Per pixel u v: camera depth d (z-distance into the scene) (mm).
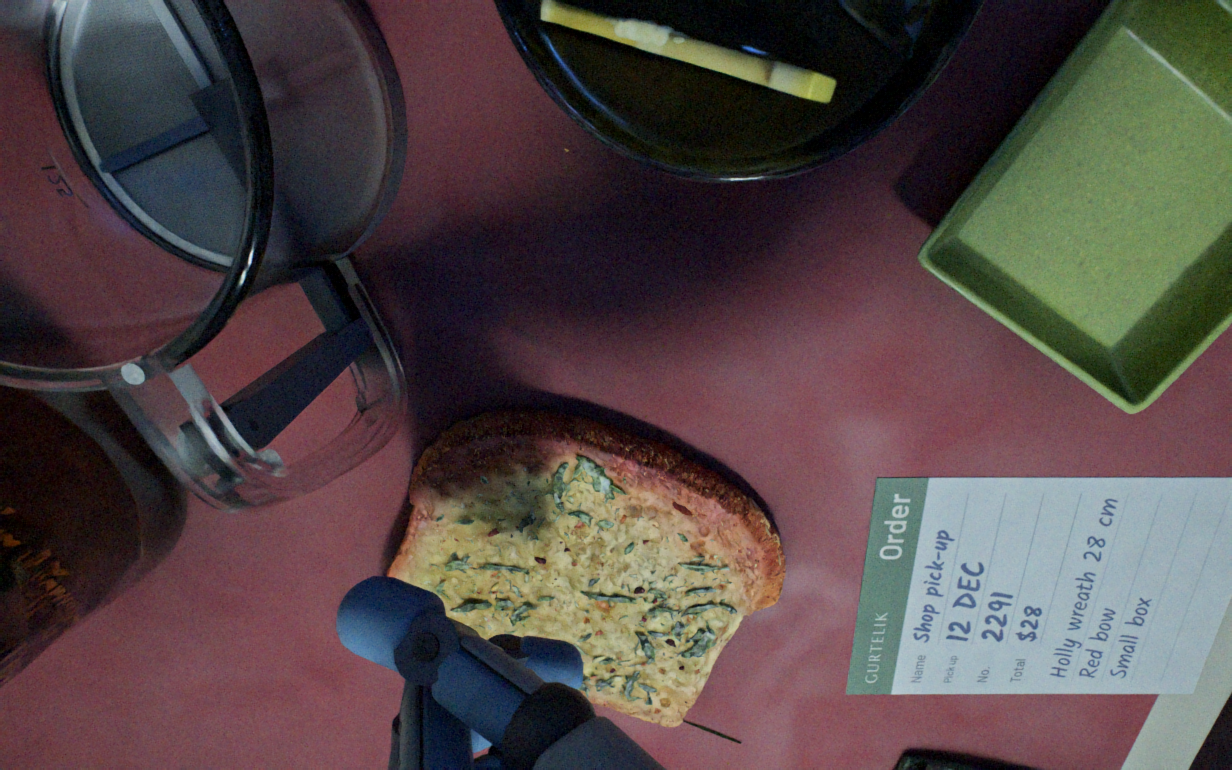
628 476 228
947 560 258
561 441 223
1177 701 285
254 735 294
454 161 203
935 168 204
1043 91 177
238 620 270
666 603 249
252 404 151
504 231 211
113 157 191
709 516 235
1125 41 186
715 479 235
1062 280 211
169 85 186
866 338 224
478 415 235
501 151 202
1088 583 261
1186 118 193
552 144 202
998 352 226
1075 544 255
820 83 96
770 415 235
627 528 237
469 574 245
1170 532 252
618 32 109
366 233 202
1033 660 276
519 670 142
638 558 242
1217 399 232
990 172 185
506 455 226
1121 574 260
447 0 187
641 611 251
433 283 218
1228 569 259
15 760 299
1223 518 250
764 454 241
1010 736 293
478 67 194
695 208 209
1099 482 244
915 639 272
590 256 214
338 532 254
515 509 234
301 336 225
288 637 273
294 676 281
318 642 274
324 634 272
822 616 268
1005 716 289
